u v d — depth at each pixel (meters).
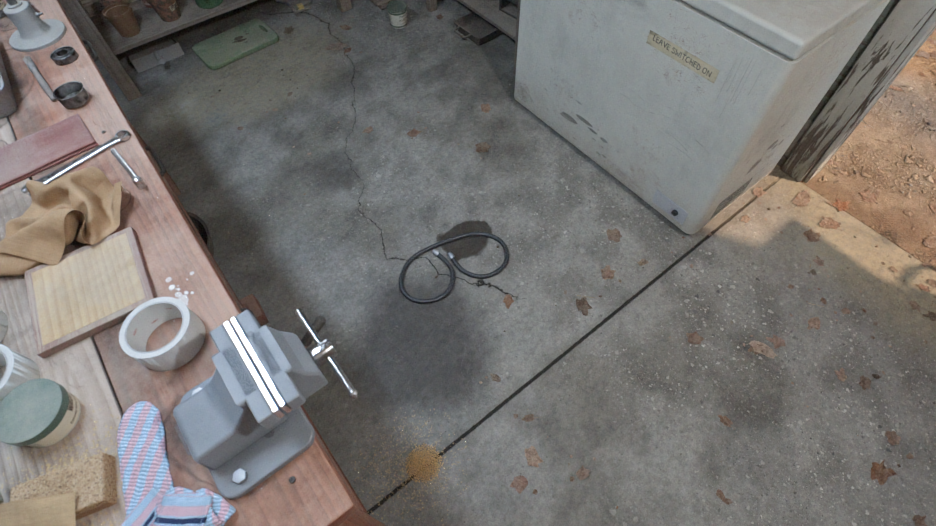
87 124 1.010
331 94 2.430
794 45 1.231
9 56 1.141
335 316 1.769
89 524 0.611
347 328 1.743
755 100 1.394
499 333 1.728
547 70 2.037
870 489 1.444
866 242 1.926
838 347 1.689
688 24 1.433
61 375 0.717
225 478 0.626
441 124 2.307
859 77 1.706
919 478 1.458
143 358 0.678
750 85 1.382
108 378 0.720
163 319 0.757
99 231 0.832
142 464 0.640
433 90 2.440
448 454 1.510
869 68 1.668
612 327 1.737
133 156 0.958
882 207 2.019
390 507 1.431
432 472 1.480
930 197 2.046
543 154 2.196
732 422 1.555
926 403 1.580
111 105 1.041
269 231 1.977
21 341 0.746
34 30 1.149
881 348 1.685
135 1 2.522
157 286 0.798
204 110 2.375
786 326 1.733
